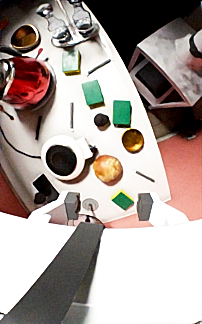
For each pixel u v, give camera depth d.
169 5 0.775
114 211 0.572
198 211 0.392
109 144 0.485
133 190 0.535
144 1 0.808
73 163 0.444
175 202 0.502
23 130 0.488
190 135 0.983
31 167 0.535
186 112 1.219
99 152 0.496
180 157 0.810
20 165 0.536
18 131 0.491
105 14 0.934
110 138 0.478
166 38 0.419
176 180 0.629
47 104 0.454
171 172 0.716
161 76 0.866
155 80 0.881
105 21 0.970
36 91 0.355
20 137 0.498
